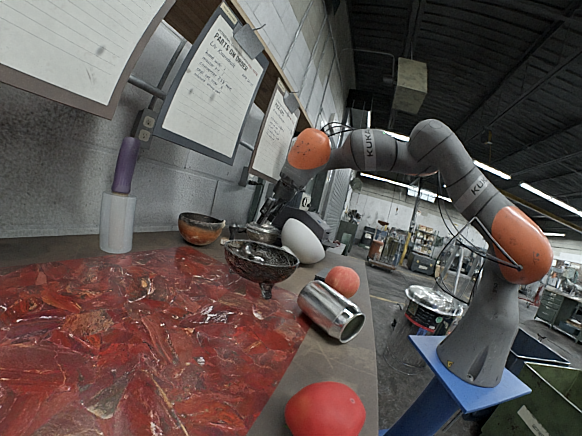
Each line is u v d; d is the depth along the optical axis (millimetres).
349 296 422
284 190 629
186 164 608
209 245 585
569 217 3270
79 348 91
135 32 121
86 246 262
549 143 1777
